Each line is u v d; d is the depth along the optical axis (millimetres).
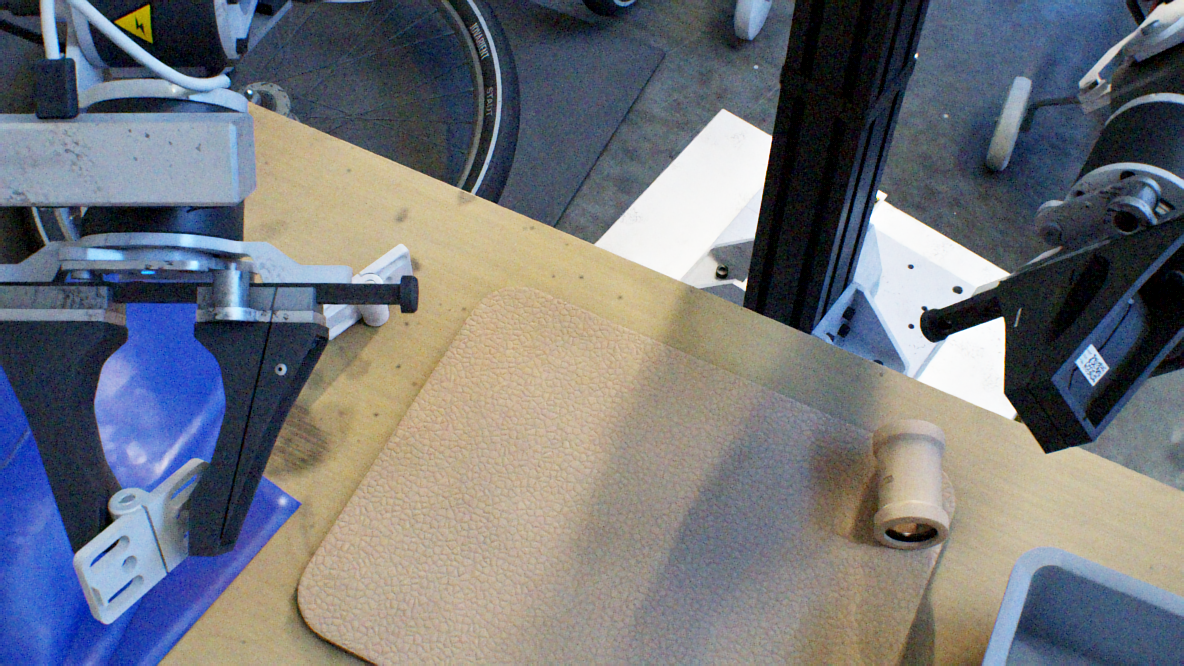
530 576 681
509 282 781
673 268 1191
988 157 1816
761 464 717
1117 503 713
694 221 1219
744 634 667
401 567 682
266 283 488
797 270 1023
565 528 695
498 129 1724
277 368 476
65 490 474
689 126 1902
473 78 1779
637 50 1966
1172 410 1673
